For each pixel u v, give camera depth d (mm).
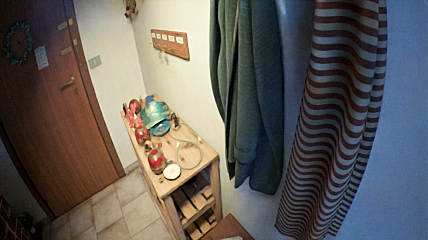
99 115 1507
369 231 290
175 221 803
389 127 219
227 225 889
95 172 1625
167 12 813
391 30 171
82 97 1348
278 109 391
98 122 1518
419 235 149
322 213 292
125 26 1424
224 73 464
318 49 236
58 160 1319
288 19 351
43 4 871
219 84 484
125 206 1576
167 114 1131
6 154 909
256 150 466
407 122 181
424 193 148
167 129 957
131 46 1523
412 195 177
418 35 124
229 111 505
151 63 1293
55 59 1089
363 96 179
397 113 198
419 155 161
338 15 195
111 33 1364
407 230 184
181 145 894
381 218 256
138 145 931
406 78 167
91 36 1256
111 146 1677
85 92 1355
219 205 1009
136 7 1199
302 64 362
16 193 1029
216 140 833
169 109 1176
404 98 179
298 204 409
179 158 826
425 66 125
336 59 227
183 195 979
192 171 759
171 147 891
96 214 1498
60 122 1259
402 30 151
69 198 1478
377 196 264
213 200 956
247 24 329
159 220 1453
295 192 396
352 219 336
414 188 173
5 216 670
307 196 385
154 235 1345
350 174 253
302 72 369
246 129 432
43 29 940
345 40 206
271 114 382
